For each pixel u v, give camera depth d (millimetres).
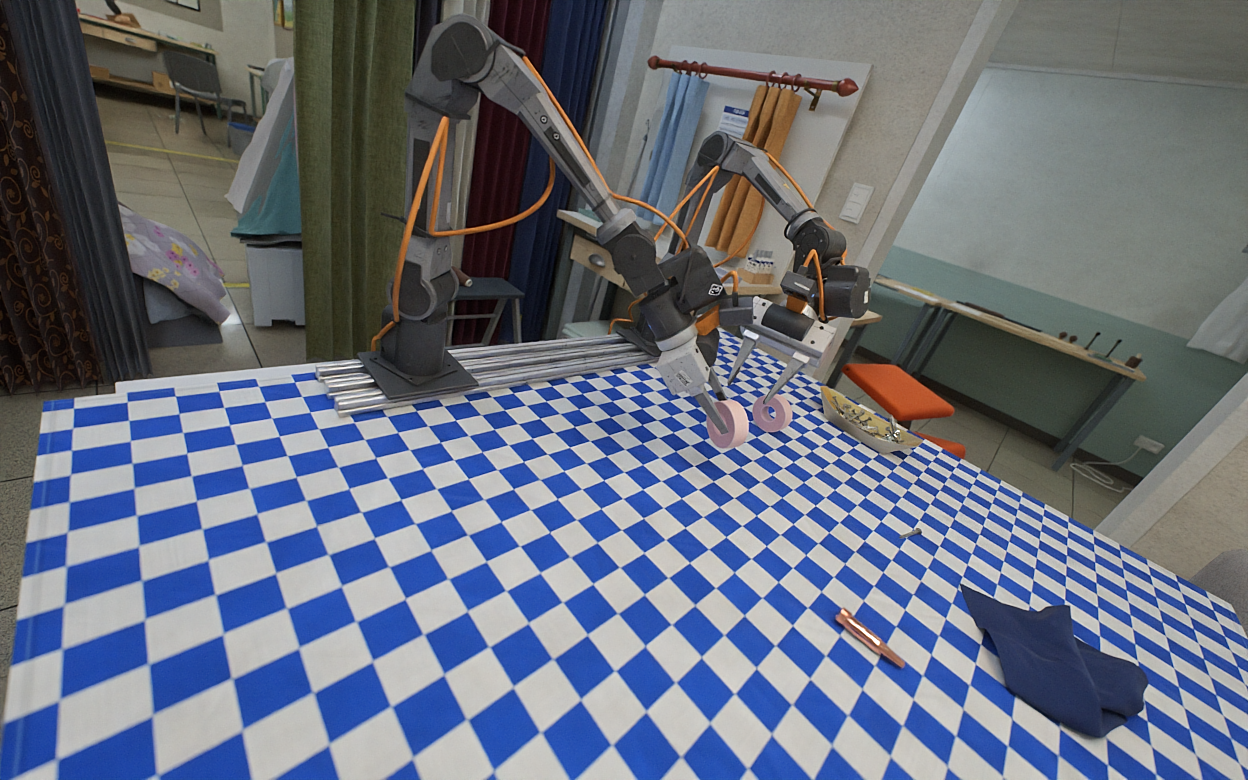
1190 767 455
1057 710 454
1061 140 3357
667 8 1983
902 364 4085
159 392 527
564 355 858
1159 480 1173
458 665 357
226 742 283
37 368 1410
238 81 6870
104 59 5967
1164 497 1154
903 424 2055
